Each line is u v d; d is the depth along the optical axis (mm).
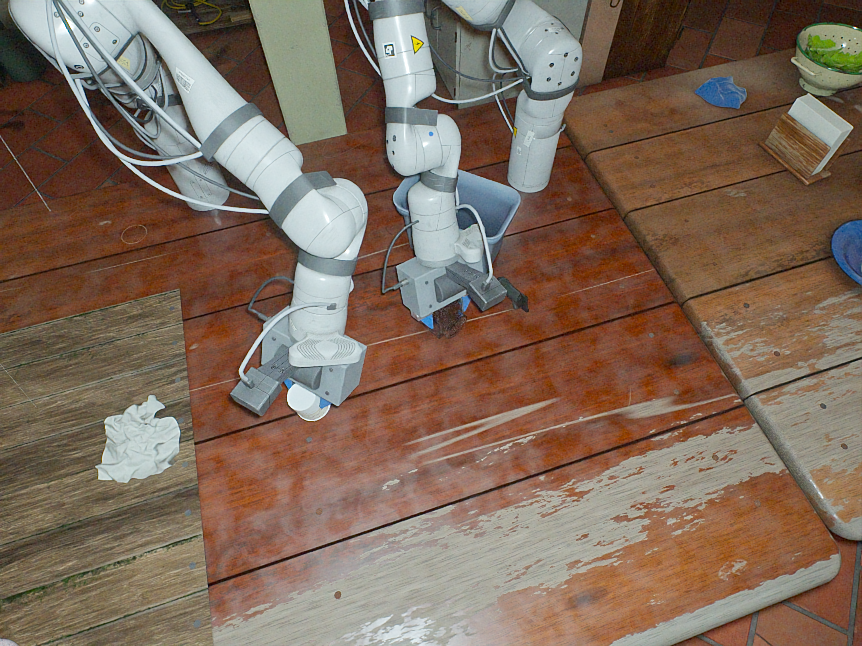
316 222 585
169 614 758
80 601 768
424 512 834
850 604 1460
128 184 1193
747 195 1179
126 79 535
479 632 745
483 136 1262
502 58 2349
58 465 869
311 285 655
